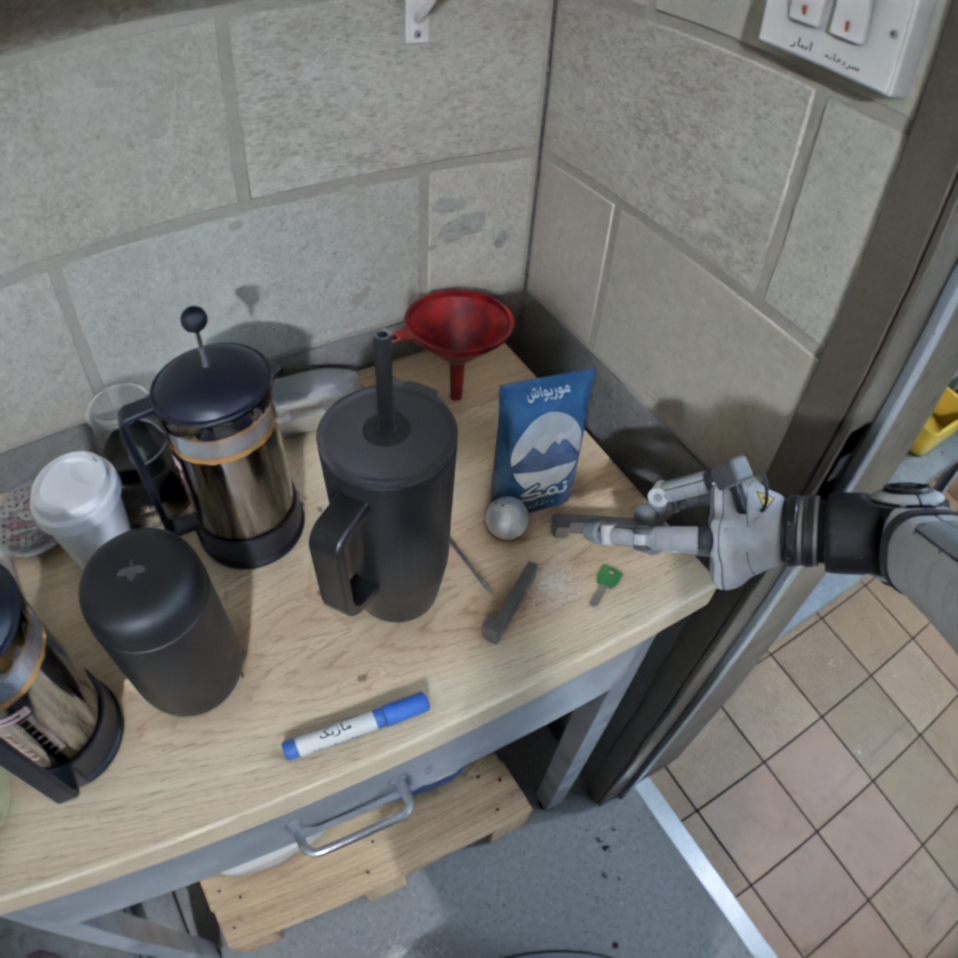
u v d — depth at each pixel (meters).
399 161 0.688
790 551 0.515
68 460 0.568
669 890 1.171
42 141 0.485
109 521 0.566
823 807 1.281
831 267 0.478
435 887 1.168
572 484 0.713
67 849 0.444
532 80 0.690
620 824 1.267
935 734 1.388
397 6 0.563
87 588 0.435
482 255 0.833
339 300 0.775
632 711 1.032
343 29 0.556
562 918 1.134
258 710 0.550
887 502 0.472
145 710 0.537
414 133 0.672
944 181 0.360
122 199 0.563
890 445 0.613
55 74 0.452
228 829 0.492
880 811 1.266
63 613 0.593
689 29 0.504
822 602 1.534
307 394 0.799
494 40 0.635
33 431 0.668
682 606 0.649
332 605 0.510
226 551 0.628
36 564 0.627
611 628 0.625
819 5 0.357
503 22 0.624
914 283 0.412
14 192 0.499
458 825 1.140
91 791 0.481
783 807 1.286
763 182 0.504
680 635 0.832
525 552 0.680
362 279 0.771
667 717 0.933
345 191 0.680
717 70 0.495
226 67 0.531
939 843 1.200
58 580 0.617
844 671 1.514
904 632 1.590
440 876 1.183
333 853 1.088
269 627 0.605
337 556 0.455
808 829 1.248
